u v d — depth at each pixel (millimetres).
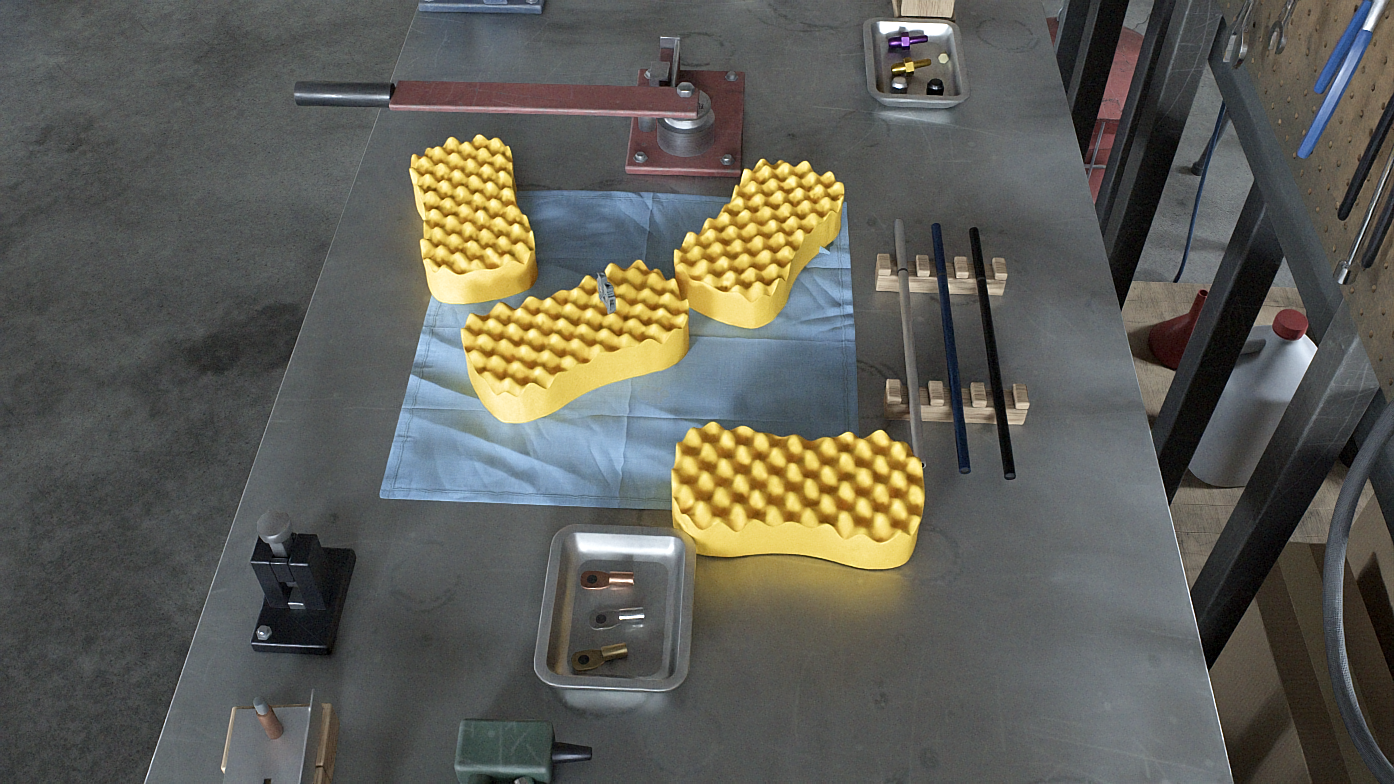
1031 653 943
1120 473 1056
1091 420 1095
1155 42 1823
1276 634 1527
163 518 2132
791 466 1001
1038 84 1427
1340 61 1024
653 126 1295
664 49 1398
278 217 2649
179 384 2335
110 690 1915
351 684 924
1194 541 1863
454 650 944
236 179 2733
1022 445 1076
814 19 1513
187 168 2759
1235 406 1806
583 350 1093
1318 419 1103
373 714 908
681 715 909
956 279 1184
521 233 1192
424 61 1453
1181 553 1849
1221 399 1826
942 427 1089
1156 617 963
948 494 1042
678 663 912
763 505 983
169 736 895
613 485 1046
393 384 1120
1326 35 1081
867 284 1207
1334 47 1066
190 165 2766
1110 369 1135
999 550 1005
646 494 1040
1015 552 1003
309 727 839
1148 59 1847
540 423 1090
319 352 1146
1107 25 1854
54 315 2455
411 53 1464
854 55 1462
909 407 1071
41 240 2602
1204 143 2829
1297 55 1140
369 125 2860
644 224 1262
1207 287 2225
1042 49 1474
